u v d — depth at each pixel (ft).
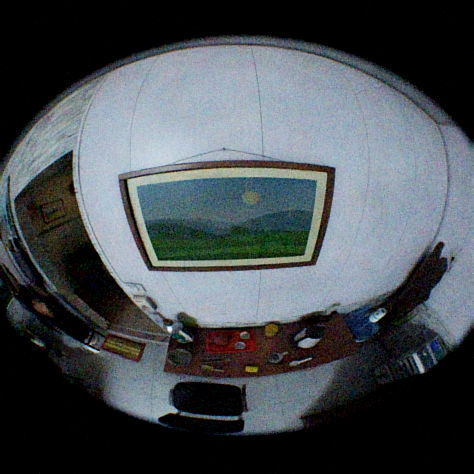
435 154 0.970
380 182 1.411
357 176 1.380
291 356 1.989
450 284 1.258
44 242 3.827
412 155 1.126
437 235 2.019
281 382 2.295
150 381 1.852
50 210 4.196
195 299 2.244
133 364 2.446
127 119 0.857
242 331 2.751
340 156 1.260
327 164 1.314
